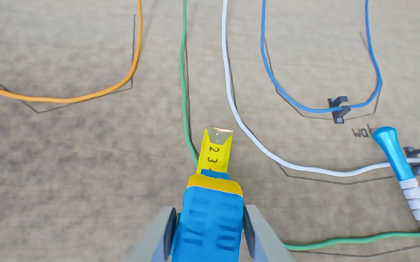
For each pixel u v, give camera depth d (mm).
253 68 277
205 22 295
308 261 203
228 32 294
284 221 213
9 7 262
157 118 235
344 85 287
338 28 327
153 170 215
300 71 286
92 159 211
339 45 314
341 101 256
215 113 247
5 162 200
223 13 277
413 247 221
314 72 289
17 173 198
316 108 268
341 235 216
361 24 337
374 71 304
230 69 272
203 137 234
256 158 233
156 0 298
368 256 212
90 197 198
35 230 184
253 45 292
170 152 223
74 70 243
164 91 248
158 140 226
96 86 239
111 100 236
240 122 242
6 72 231
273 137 245
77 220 190
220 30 294
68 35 259
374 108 280
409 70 314
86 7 278
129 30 273
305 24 320
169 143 227
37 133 213
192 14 297
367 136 262
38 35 253
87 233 188
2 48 241
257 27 305
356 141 258
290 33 309
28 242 180
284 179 229
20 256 176
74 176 203
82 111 227
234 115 247
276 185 226
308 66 291
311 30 317
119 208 198
